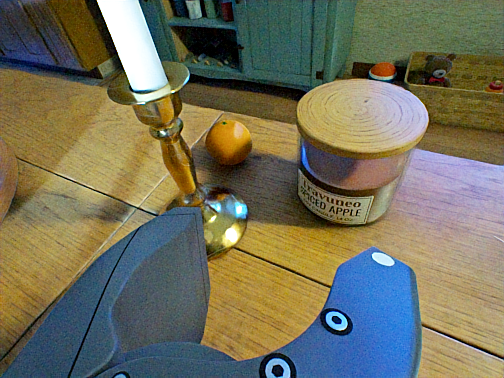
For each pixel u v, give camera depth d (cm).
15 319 24.3
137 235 11.5
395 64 173.8
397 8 154.7
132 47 15.8
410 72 166.0
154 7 170.2
